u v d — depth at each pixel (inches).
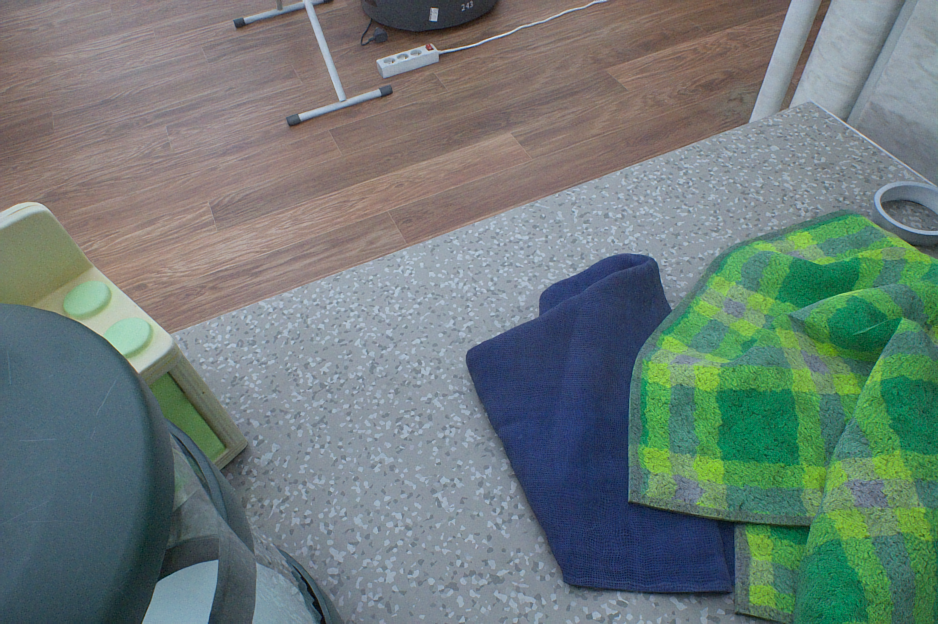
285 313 14.45
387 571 10.83
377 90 80.46
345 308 14.41
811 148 16.49
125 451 4.37
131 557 4.01
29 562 3.79
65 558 3.86
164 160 76.64
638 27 86.68
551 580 10.54
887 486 9.78
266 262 64.97
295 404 12.97
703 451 11.04
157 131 80.39
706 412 11.25
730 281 13.79
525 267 14.75
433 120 77.43
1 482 4.09
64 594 3.77
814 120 17.16
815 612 9.12
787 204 15.34
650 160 16.70
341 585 10.74
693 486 10.79
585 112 76.12
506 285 14.46
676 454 11.08
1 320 5.12
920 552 9.34
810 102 17.66
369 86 82.93
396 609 10.45
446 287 14.56
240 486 11.97
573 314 12.49
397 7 86.15
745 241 14.51
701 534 10.53
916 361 10.42
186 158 76.55
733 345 12.60
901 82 17.01
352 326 14.08
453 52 86.37
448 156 73.05
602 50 83.93
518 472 11.36
